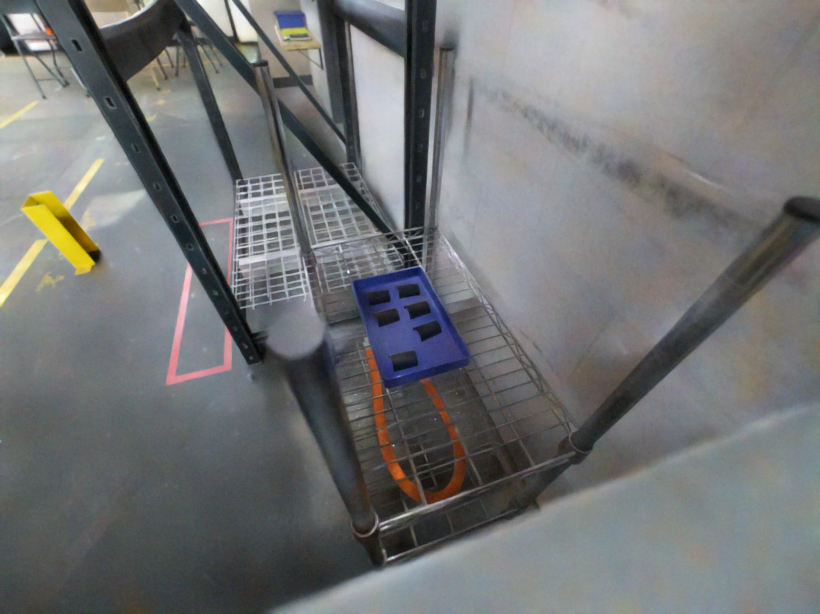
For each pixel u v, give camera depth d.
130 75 0.651
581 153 0.480
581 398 0.595
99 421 1.008
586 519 0.096
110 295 1.388
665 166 0.375
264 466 0.913
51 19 0.497
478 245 0.843
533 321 0.686
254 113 2.984
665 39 0.350
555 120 0.512
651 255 0.413
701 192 0.347
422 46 0.656
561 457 0.466
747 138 0.305
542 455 0.766
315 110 3.015
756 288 0.246
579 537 0.094
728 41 0.304
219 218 1.789
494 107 0.652
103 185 2.067
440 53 0.600
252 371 1.125
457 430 0.500
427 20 0.630
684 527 0.095
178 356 1.171
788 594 0.085
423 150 0.803
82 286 1.428
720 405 0.375
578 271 0.536
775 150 0.290
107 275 1.477
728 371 0.360
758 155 0.300
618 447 0.535
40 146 2.495
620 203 0.438
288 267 1.235
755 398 0.343
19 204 1.910
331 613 0.083
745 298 0.253
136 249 1.607
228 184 2.056
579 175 0.492
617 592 0.086
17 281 1.454
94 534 0.810
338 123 2.751
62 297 1.383
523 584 0.087
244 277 1.207
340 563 0.763
